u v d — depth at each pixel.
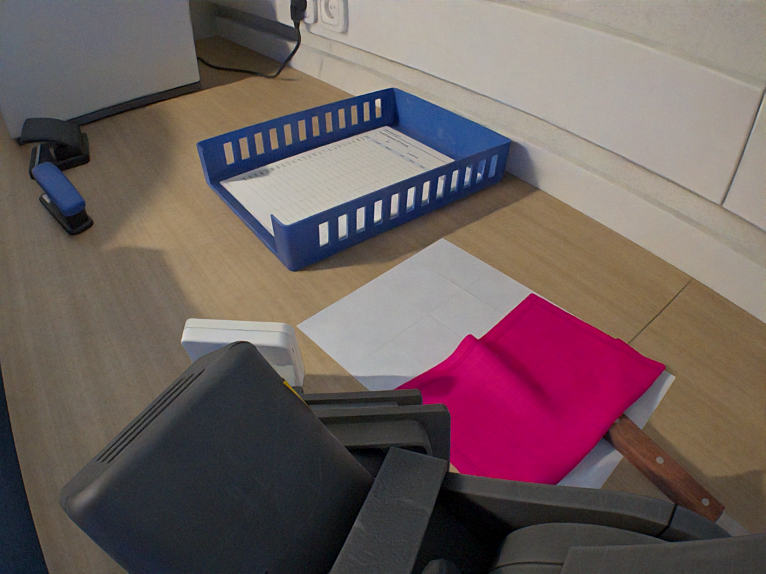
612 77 0.501
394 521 0.096
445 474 0.113
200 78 1.081
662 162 0.492
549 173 0.661
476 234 0.602
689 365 0.434
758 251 0.473
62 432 0.378
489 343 0.463
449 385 0.426
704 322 0.478
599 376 0.426
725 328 0.470
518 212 0.640
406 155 0.744
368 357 0.453
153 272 0.547
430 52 0.714
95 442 0.374
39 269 0.550
